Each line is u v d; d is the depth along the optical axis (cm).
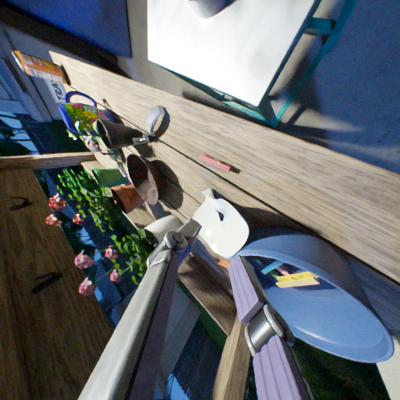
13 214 40.8
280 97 67.7
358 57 48.6
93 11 89.4
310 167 13.5
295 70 60.2
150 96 24.2
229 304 38.6
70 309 28.7
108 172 50.9
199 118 19.5
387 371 35.0
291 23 18.7
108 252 28.8
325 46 45.4
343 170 12.0
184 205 34.2
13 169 54.9
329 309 17.0
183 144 24.2
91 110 33.1
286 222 17.8
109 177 50.6
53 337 25.3
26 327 25.3
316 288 18.7
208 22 24.9
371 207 11.9
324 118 61.0
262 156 16.0
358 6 44.5
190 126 21.2
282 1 18.3
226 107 87.5
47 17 77.4
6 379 19.1
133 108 29.5
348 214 13.2
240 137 16.8
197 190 27.6
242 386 24.8
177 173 29.6
